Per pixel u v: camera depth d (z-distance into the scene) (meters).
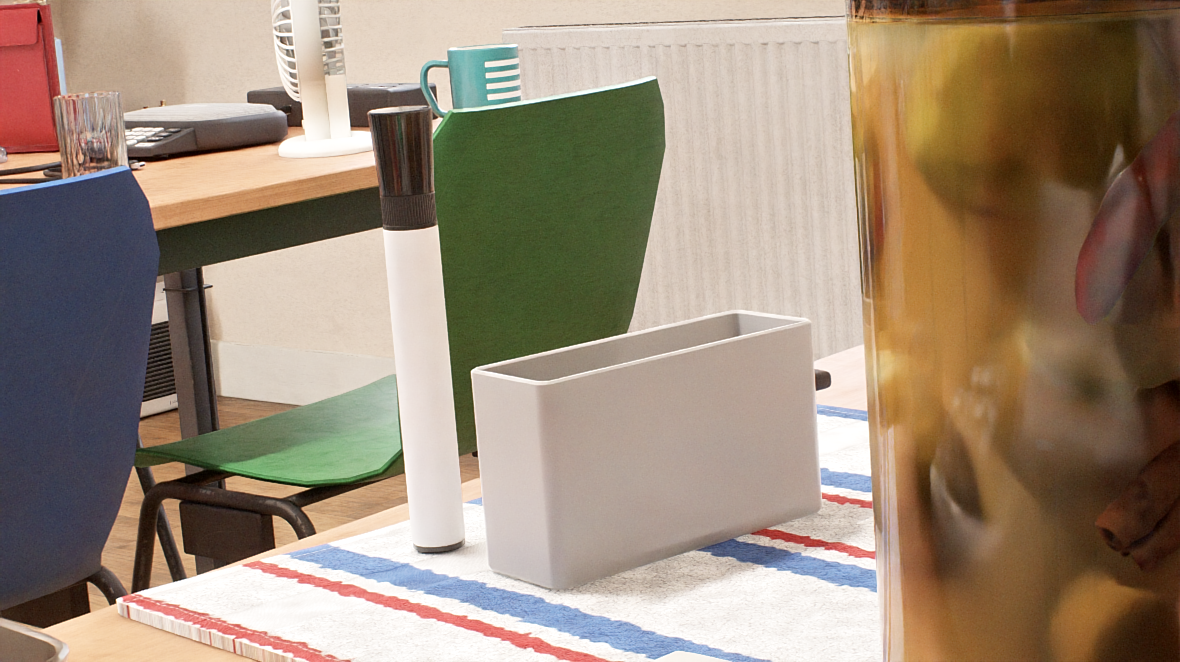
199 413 3.165
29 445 1.832
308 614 0.650
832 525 0.700
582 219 2.305
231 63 4.737
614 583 0.657
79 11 5.025
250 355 4.843
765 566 0.662
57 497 1.873
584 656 0.595
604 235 2.343
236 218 2.289
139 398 1.912
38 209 1.757
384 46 4.442
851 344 3.754
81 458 1.879
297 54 2.451
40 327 1.800
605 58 3.973
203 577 0.696
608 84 3.981
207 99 4.806
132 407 1.909
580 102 2.234
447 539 0.701
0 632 0.576
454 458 0.700
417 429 0.694
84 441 1.876
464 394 2.252
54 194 1.763
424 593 0.662
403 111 0.676
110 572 2.068
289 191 2.290
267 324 4.817
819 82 3.698
